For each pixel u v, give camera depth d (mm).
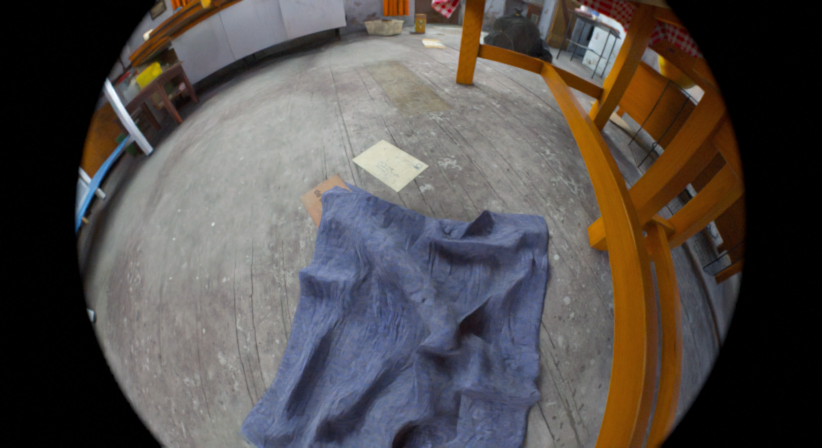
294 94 766
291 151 533
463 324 287
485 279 336
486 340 289
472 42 616
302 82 849
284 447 173
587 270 349
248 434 171
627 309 160
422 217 383
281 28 1084
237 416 187
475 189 458
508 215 418
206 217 410
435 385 242
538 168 505
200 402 178
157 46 493
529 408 219
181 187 478
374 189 452
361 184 464
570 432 179
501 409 226
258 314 300
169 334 235
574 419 193
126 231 366
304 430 194
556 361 261
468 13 520
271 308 309
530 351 273
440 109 649
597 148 291
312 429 193
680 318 142
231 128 653
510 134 584
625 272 183
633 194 257
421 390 224
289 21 1043
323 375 255
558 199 449
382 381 249
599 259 360
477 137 565
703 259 317
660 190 189
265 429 179
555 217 420
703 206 151
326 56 1130
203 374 214
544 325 299
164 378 172
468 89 756
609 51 1328
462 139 557
